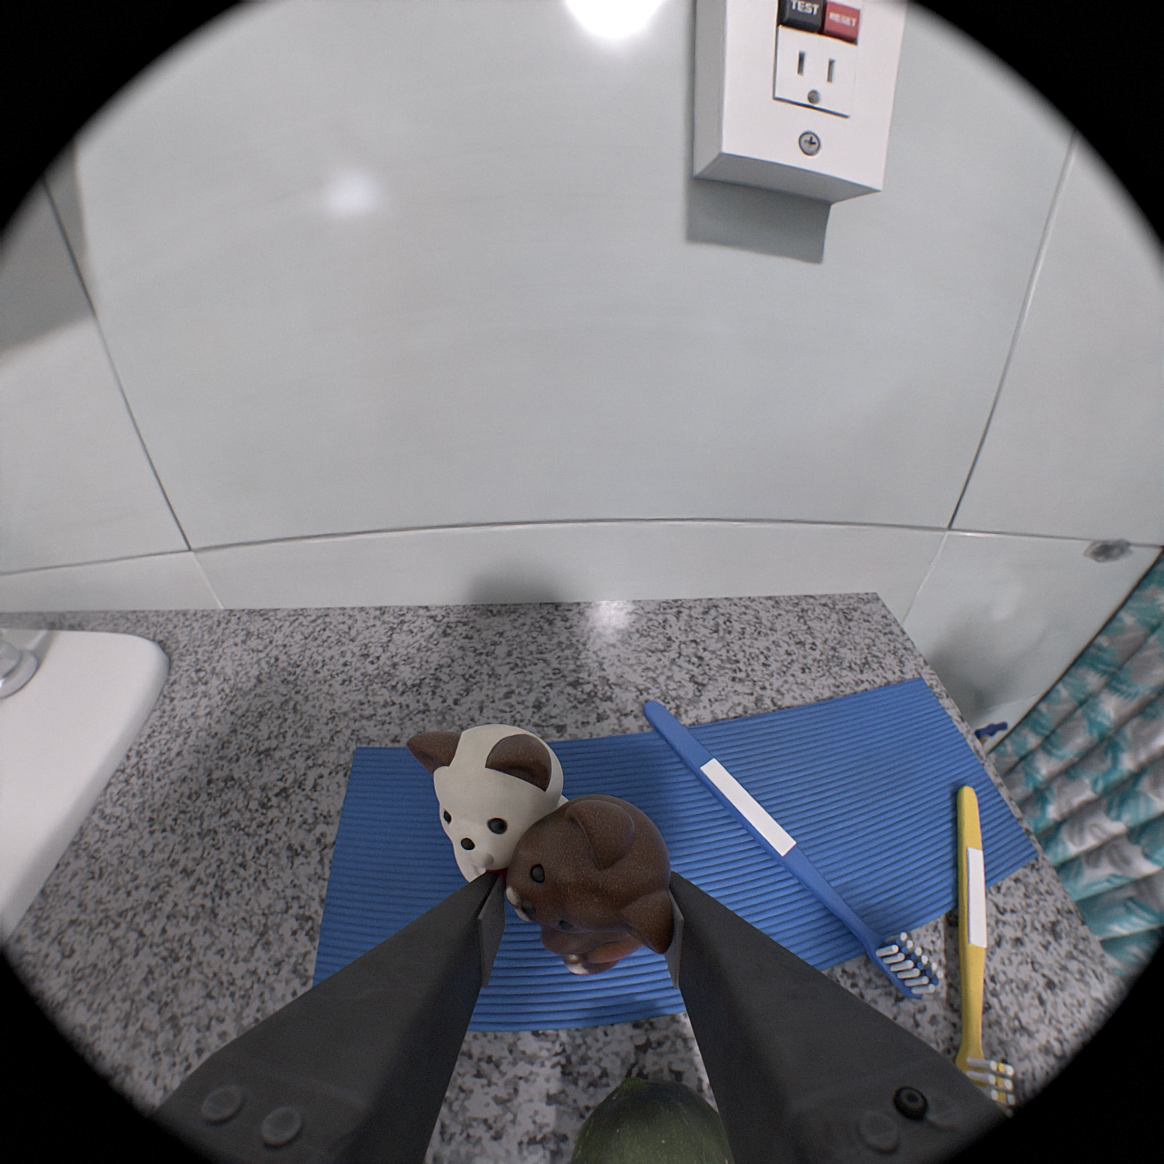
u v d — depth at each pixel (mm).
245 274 144
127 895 109
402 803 169
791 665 236
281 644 254
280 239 137
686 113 113
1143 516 233
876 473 228
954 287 149
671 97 109
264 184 118
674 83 104
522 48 94
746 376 196
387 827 159
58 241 104
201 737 188
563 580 277
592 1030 100
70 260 112
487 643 257
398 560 264
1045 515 240
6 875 87
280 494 228
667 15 85
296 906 126
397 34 85
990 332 161
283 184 120
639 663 243
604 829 85
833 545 263
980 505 238
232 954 104
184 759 174
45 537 224
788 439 218
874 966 103
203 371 172
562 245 156
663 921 81
